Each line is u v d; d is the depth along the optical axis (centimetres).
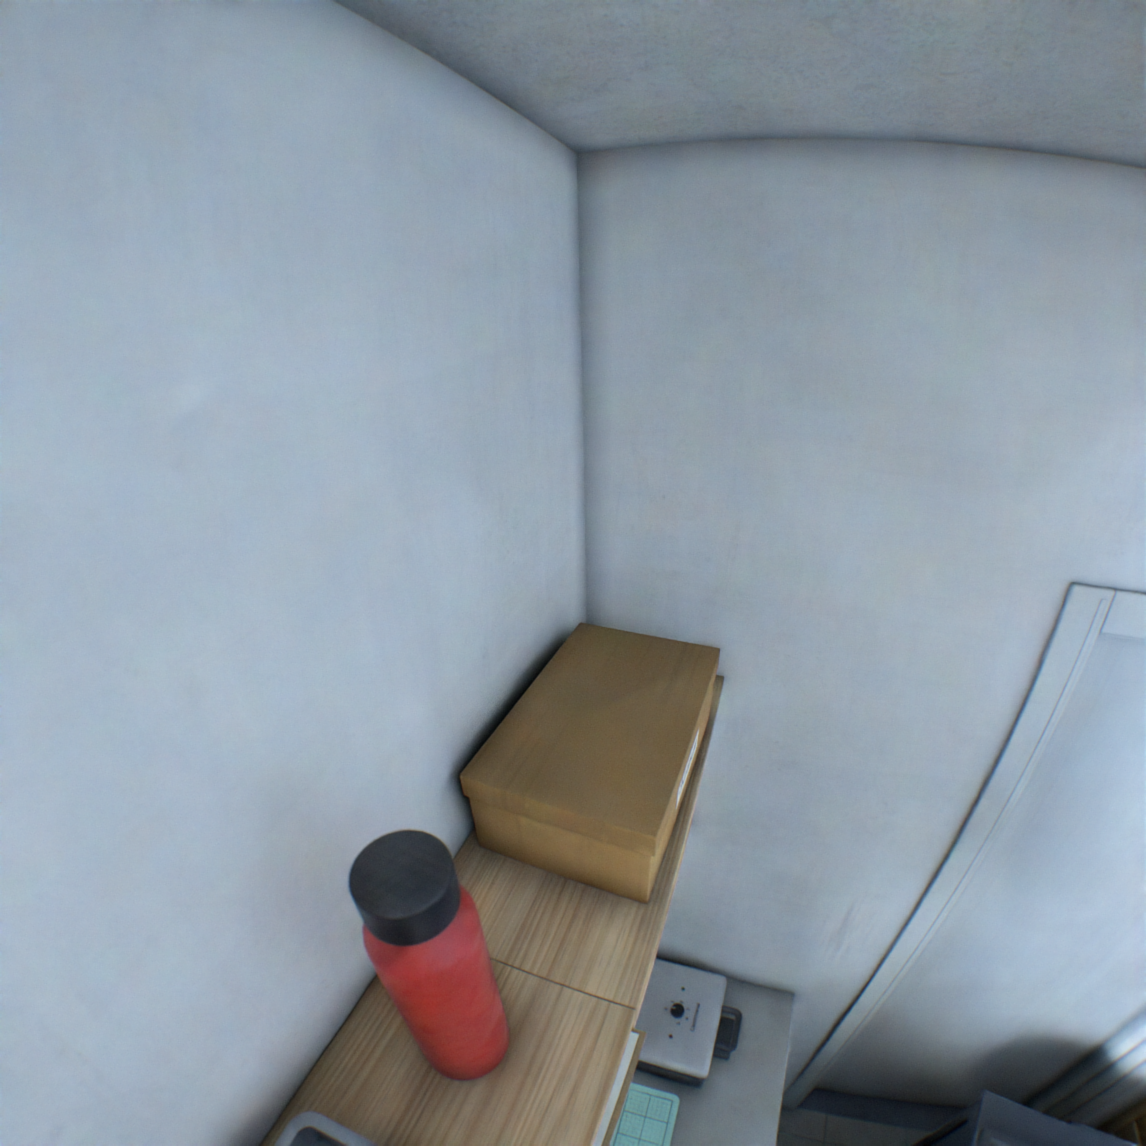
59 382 18.2
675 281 66.1
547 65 37.8
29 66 13.2
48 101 14.4
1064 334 51.2
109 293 19.4
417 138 35.9
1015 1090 125.1
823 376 64.4
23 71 13.1
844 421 65.7
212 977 27.8
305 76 25.5
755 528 76.0
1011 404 56.8
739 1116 93.1
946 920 102.2
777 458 70.9
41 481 18.2
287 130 25.7
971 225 50.7
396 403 40.1
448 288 43.6
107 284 19.2
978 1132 79.2
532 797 51.0
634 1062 63.2
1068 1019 104.4
